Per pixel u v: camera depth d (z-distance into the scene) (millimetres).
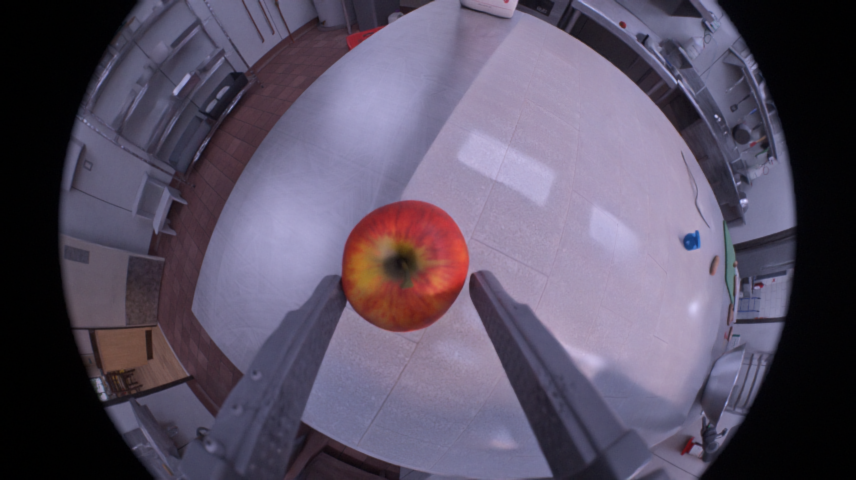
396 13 1196
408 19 212
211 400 675
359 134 160
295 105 167
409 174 154
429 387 121
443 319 132
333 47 1402
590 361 125
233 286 128
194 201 1035
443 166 154
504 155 159
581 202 154
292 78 1301
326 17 1325
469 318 132
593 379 121
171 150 822
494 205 149
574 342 129
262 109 1222
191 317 841
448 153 157
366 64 182
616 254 146
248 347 118
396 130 162
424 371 123
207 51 633
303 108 166
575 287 139
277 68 1350
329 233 142
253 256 135
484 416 116
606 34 804
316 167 153
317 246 140
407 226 84
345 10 1153
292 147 156
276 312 128
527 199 152
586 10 497
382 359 124
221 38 669
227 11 492
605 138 175
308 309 67
